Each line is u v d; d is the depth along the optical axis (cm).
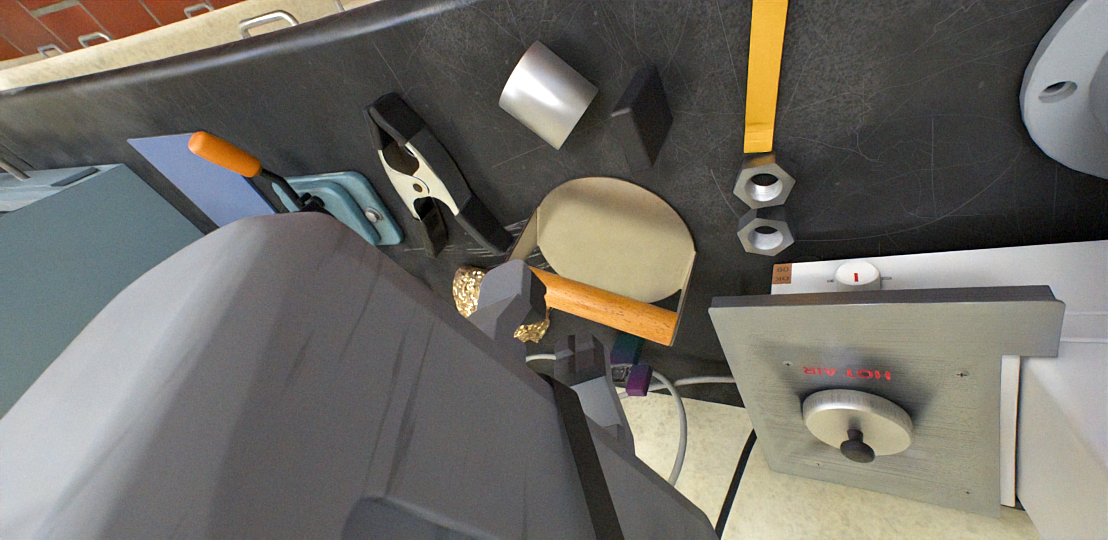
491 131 35.1
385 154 38.0
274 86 40.5
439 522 7.4
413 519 7.1
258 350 5.8
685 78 27.3
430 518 7.3
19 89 56.8
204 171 53.2
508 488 8.8
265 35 38.5
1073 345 22.0
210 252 6.5
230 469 5.2
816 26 23.7
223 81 42.5
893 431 26.5
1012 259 25.8
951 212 27.6
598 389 17.2
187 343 5.4
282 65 38.6
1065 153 23.3
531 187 37.6
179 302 5.8
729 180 30.8
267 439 5.6
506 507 8.6
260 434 5.5
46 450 5.2
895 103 24.8
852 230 30.2
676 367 47.4
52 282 54.6
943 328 22.3
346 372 6.7
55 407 5.7
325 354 6.5
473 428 8.6
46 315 54.4
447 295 54.2
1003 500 29.3
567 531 10.0
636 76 26.9
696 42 25.9
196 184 55.8
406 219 46.8
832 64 24.5
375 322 7.5
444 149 37.7
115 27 166.3
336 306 7.0
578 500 10.8
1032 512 27.7
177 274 6.6
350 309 7.2
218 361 5.5
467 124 35.5
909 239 29.5
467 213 39.3
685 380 45.6
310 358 6.3
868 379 26.1
